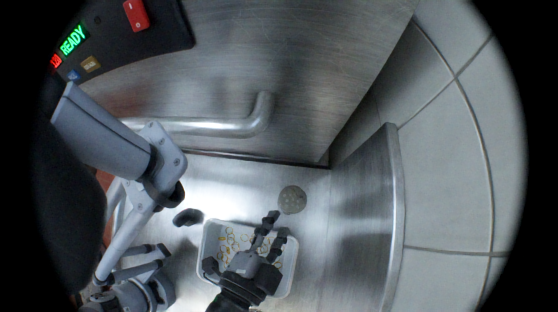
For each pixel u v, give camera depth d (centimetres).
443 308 5.2
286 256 35.1
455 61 7.6
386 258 14.3
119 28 7.9
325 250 37.0
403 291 11.2
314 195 41.6
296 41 12.5
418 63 13.2
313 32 11.3
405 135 17.2
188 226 38.0
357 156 27.7
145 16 7.6
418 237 12.3
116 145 6.2
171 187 10.2
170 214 39.3
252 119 18.4
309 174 43.3
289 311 31.4
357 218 24.2
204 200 40.9
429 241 10.5
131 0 5.5
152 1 6.7
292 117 25.0
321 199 41.2
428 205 12.0
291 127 27.9
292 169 43.7
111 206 10.9
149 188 8.9
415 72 14.1
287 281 28.7
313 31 11.2
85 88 16.0
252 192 41.8
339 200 34.0
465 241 6.3
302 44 12.7
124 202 39.1
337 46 12.2
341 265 25.7
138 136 8.4
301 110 22.9
